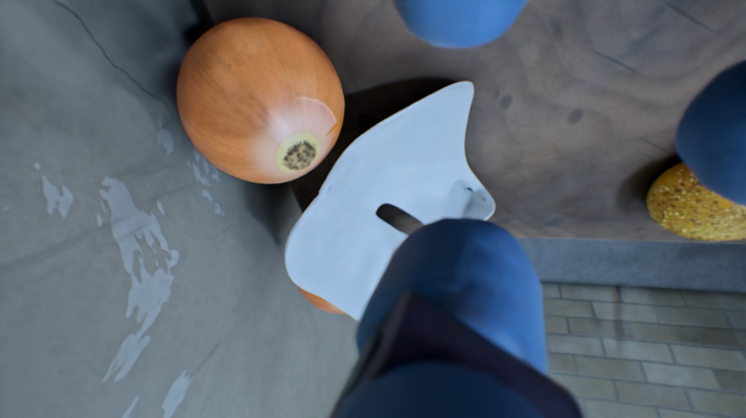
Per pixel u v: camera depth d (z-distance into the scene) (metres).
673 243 1.621
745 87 0.051
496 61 0.212
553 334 1.840
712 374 1.677
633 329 1.811
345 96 0.241
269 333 0.359
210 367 0.268
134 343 0.202
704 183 0.058
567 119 0.237
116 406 0.193
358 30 0.207
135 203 0.201
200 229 0.254
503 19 0.055
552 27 0.195
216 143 0.173
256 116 0.165
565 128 0.243
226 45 0.166
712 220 0.241
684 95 0.218
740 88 0.051
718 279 1.789
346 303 0.283
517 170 0.276
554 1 0.186
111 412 0.190
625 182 0.274
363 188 0.247
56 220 0.162
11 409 0.148
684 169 0.242
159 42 0.218
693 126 0.055
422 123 0.233
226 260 0.285
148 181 0.210
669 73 0.209
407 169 0.261
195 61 0.169
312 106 0.175
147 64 0.210
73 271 0.169
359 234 0.272
